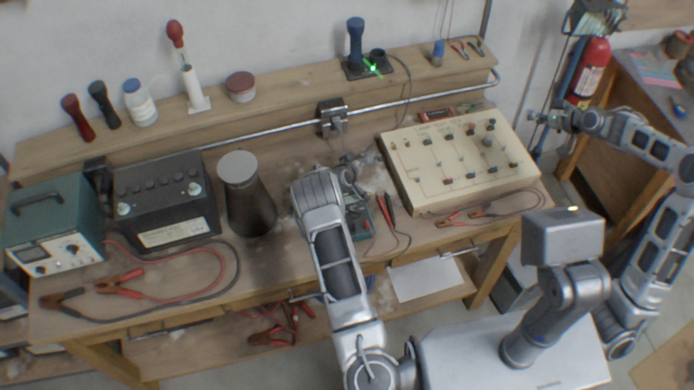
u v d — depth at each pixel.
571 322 0.560
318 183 0.905
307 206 0.898
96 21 1.166
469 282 1.998
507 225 1.476
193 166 1.251
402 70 1.481
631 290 0.781
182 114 1.382
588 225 0.540
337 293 0.847
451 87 1.585
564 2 1.614
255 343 1.832
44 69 1.215
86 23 1.158
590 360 0.742
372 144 1.538
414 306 1.940
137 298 1.224
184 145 1.435
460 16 1.553
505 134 1.501
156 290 1.252
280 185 1.455
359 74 1.452
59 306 1.194
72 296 1.223
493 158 1.443
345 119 1.491
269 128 1.492
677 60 1.738
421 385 0.781
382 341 0.798
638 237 1.481
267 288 1.272
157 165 1.255
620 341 0.798
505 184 1.391
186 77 1.280
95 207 1.302
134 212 1.166
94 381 1.939
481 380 0.733
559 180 2.560
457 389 0.726
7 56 1.129
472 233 1.378
